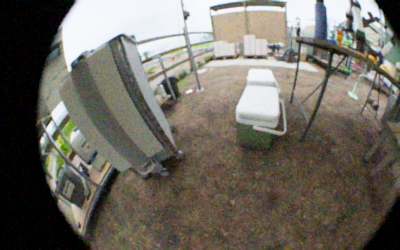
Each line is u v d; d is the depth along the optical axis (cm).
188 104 141.8
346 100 111.0
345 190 36.7
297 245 24.5
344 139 66.7
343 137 68.6
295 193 49.7
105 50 18.4
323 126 84.3
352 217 18.8
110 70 23.3
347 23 29.3
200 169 71.9
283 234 32.8
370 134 56.7
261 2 237.8
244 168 69.5
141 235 31.0
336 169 51.2
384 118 51.0
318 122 89.4
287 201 47.5
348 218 20.5
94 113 23.4
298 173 59.0
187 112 127.4
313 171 56.8
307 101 118.3
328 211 32.6
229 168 70.7
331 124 83.9
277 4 235.1
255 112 59.2
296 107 111.7
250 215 45.7
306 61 301.4
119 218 35.1
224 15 285.8
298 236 28.8
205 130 101.4
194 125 108.3
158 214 46.0
